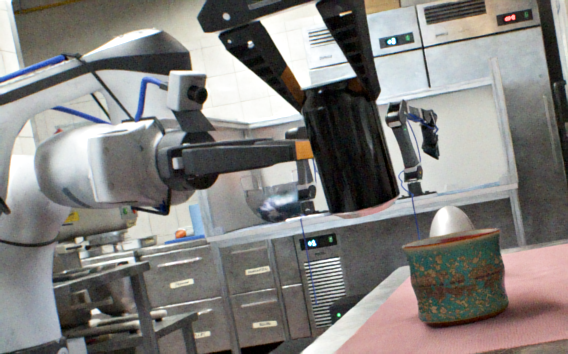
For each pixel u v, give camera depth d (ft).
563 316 2.260
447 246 2.338
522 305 2.527
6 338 3.804
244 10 2.388
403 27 17.436
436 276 2.362
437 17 17.353
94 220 13.138
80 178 2.978
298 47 20.263
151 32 3.202
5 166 2.948
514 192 13.454
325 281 18.335
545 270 3.195
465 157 16.499
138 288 12.329
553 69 19.802
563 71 15.728
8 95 2.940
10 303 3.804
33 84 2.981
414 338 2.315
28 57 20.846
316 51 17.630
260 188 14.789
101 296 13.220
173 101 2.837
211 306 18.585
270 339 18.536
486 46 17.295
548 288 2.765
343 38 2.412
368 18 17.481
